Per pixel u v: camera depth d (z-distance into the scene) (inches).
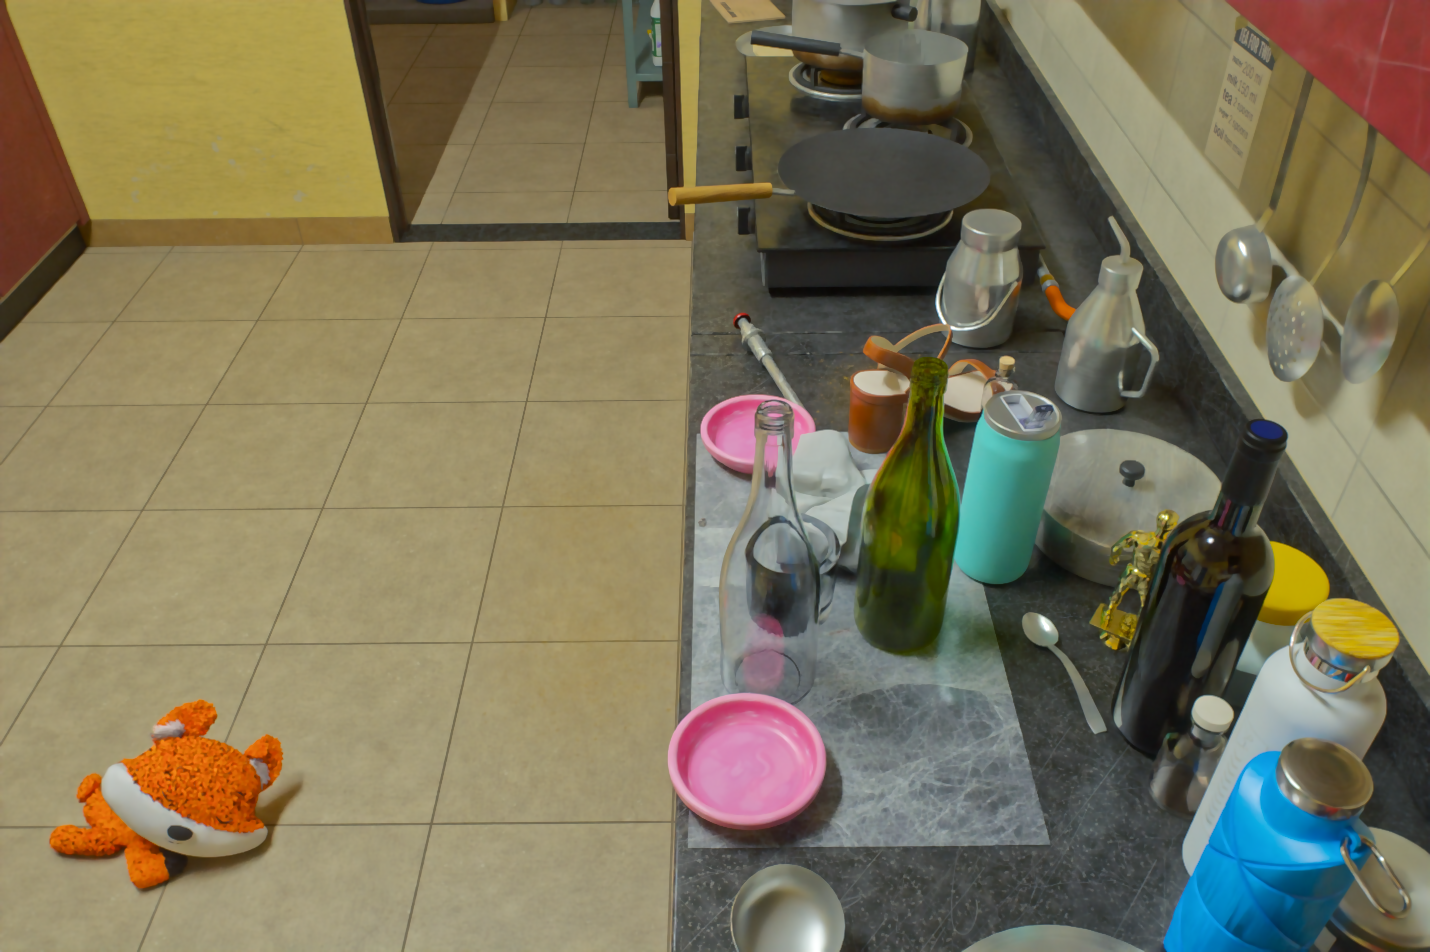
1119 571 40.88
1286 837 24.99
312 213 132.81
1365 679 26.10
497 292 125.76
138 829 66.68
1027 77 76.57
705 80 82.71
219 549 93.13
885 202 55.82
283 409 108.60
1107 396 49.21
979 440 38.52
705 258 61.45
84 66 121.69
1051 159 71.22
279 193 131.18
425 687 81.44
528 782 75.00
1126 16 60.01
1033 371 52.59
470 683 81.70
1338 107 39.50
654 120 164.38
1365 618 26.31
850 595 41.24
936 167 59.00
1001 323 53.28
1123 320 47.32
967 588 41.47
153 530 95.05
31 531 95.09
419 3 200.65
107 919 67.62
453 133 161.29
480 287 126.67
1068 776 35.04
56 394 110.93
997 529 39.72
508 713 79.53
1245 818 25.73
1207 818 30.97
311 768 76.03
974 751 35.78
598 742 77.50
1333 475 40.06
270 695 80.99
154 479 100.40
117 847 70.52
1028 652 39.04
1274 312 40.72
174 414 108.12
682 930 31.20
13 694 81.27
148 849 69.64
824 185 57.40
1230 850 26.15
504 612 87.22
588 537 93.88
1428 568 34.70
